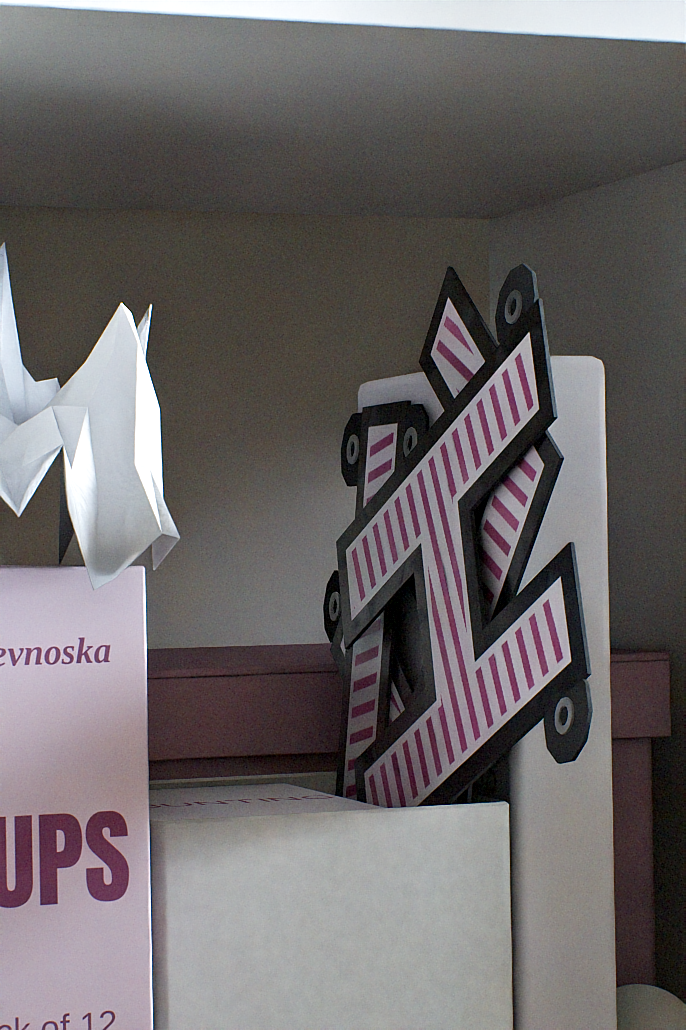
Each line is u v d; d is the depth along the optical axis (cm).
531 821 77.3
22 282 111.2
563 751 69.9
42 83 78.9
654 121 88.1
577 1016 77.7
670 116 87.1
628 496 101.7
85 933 69.7
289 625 115.2
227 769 90.3
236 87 80.2
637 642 101.1
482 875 76.4
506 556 75.8
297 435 115.4
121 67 76.5
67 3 68.0
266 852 74.1
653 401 99.6
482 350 78.5
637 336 100.8
